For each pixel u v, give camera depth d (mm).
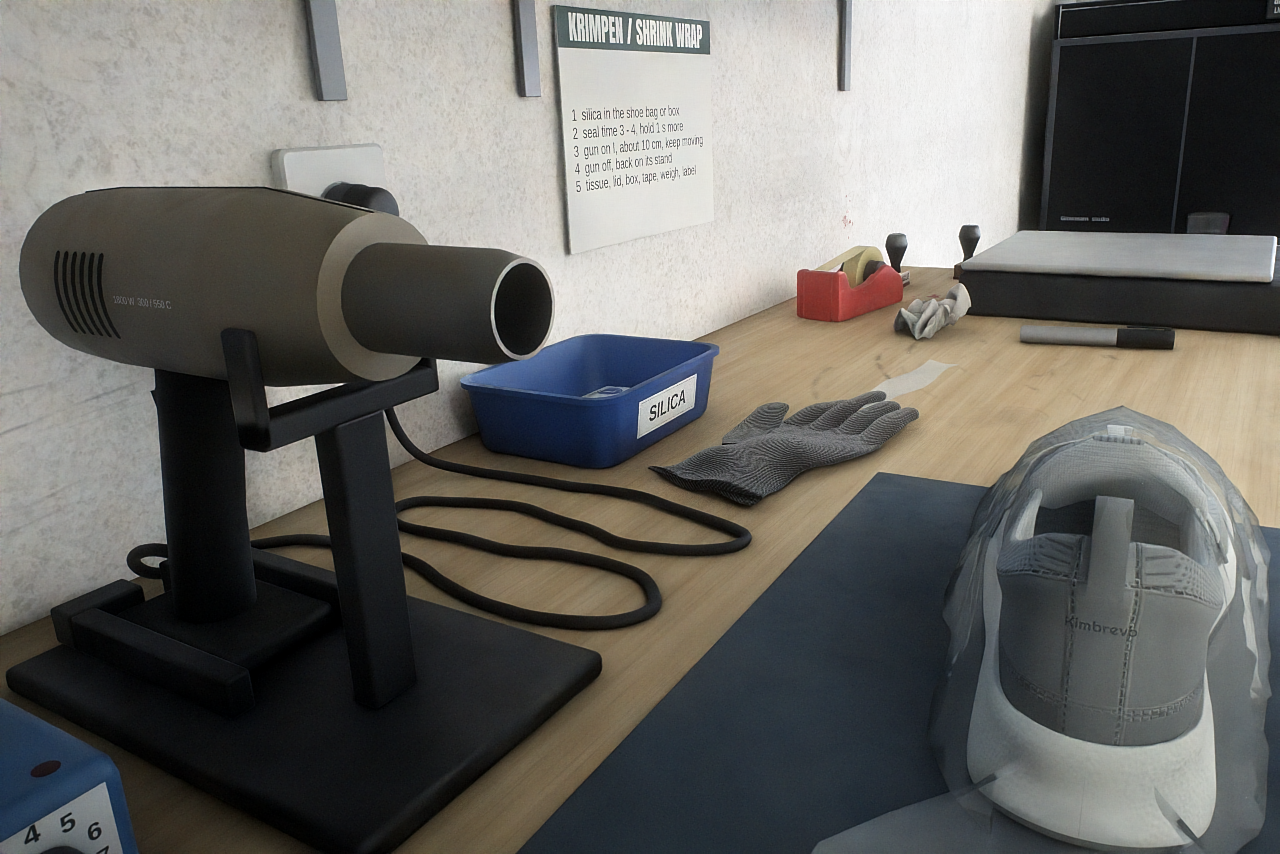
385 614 387
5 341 480
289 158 587
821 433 708
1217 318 977
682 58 960
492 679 409
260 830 345
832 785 349
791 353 975
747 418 738
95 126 503
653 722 390
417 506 630
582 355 838
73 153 496
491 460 709
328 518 372
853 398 750
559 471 680
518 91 775
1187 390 797
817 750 369
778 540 556
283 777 353
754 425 725
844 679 413
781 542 553
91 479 525
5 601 495
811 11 1215
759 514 593
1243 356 889
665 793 349
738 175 1106
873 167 1468
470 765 359
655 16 911
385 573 384
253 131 581
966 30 1785
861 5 1349
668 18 930
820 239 1331
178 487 416
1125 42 2104
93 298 370
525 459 707
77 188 500
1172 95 2085
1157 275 996
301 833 333
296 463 638
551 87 809
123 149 517
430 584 523
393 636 393
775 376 895
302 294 318
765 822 333
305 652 437
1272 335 958
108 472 532
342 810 335
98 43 500
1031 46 2232
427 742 369
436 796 345
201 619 439
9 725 311
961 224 1921
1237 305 965
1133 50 2100
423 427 732
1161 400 774
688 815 338
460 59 717
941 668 418
